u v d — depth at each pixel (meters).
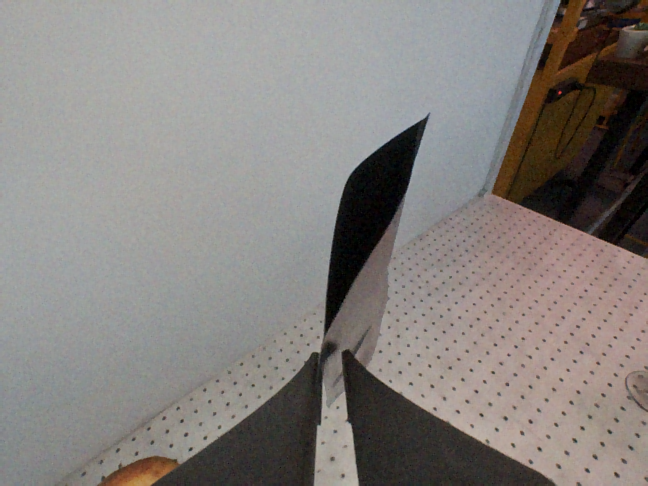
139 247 0.336
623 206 1.072
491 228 0.766
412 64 0.445
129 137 0.276
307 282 0.573
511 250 0.703
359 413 0.081
